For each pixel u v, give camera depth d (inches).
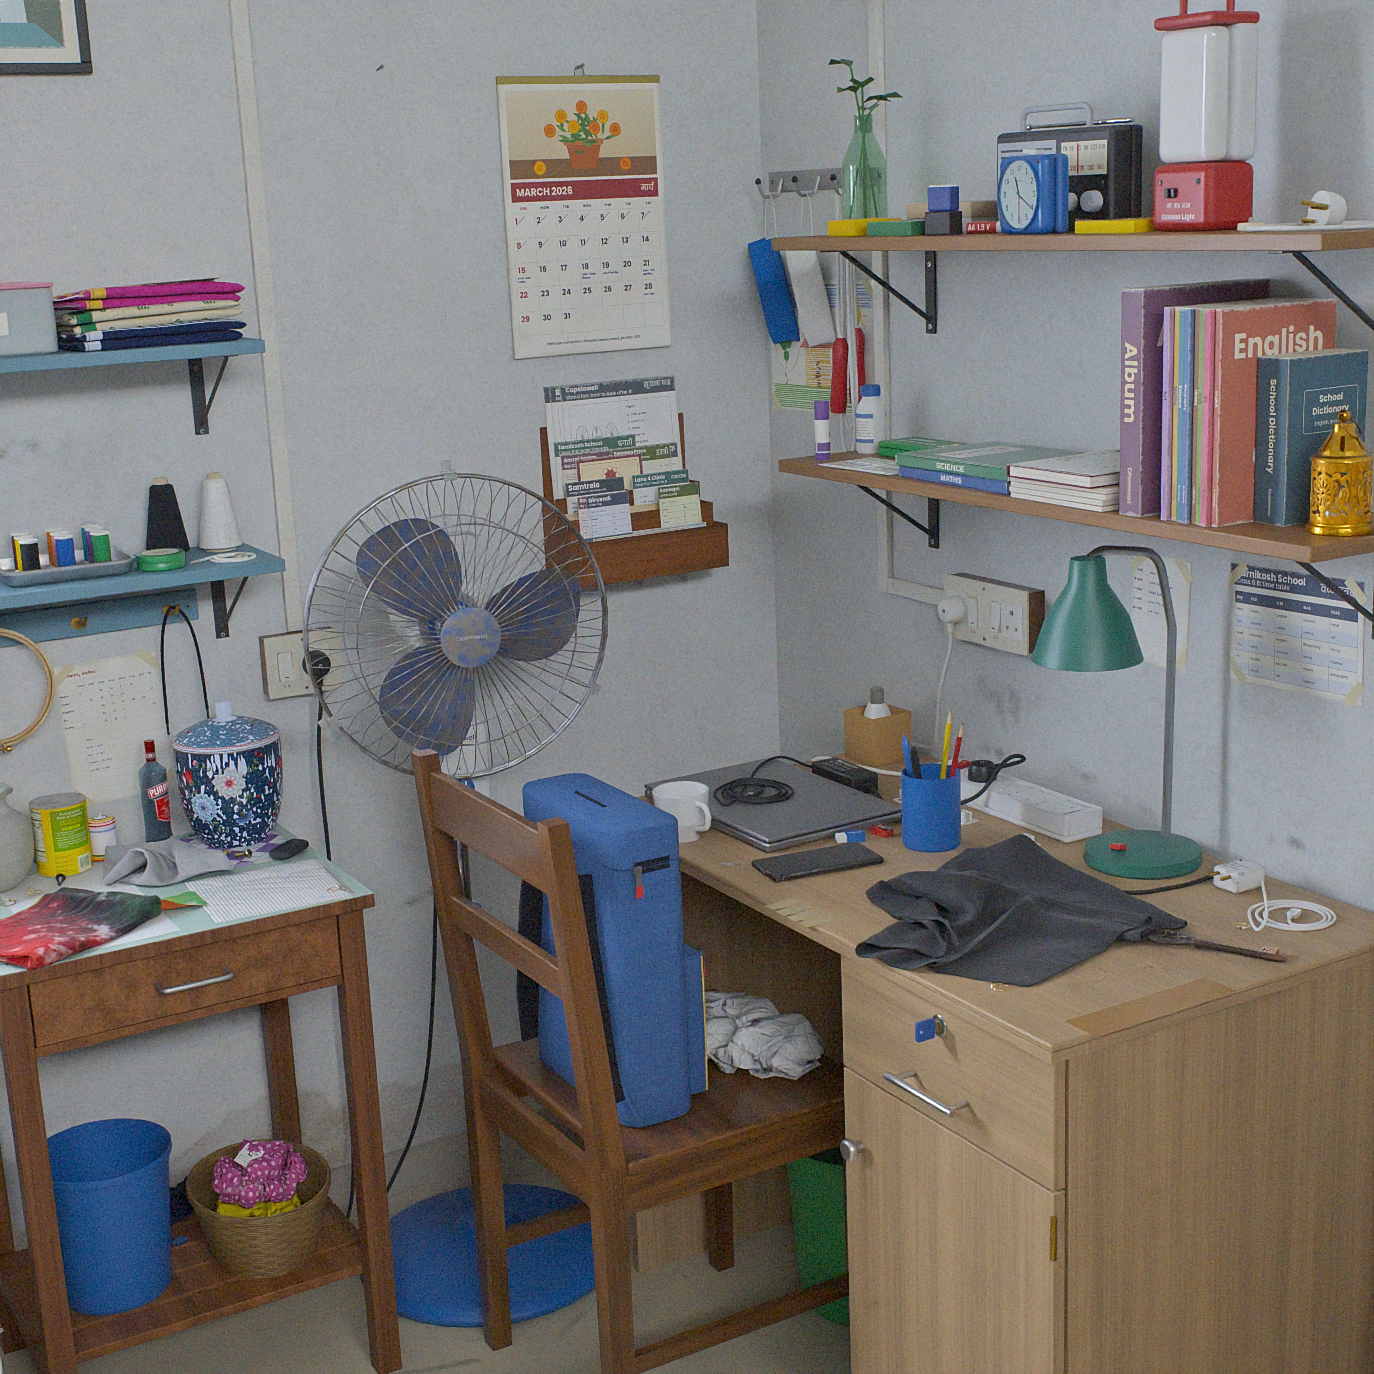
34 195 105.24
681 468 127.74
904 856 102.30
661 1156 96.84
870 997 91.21
